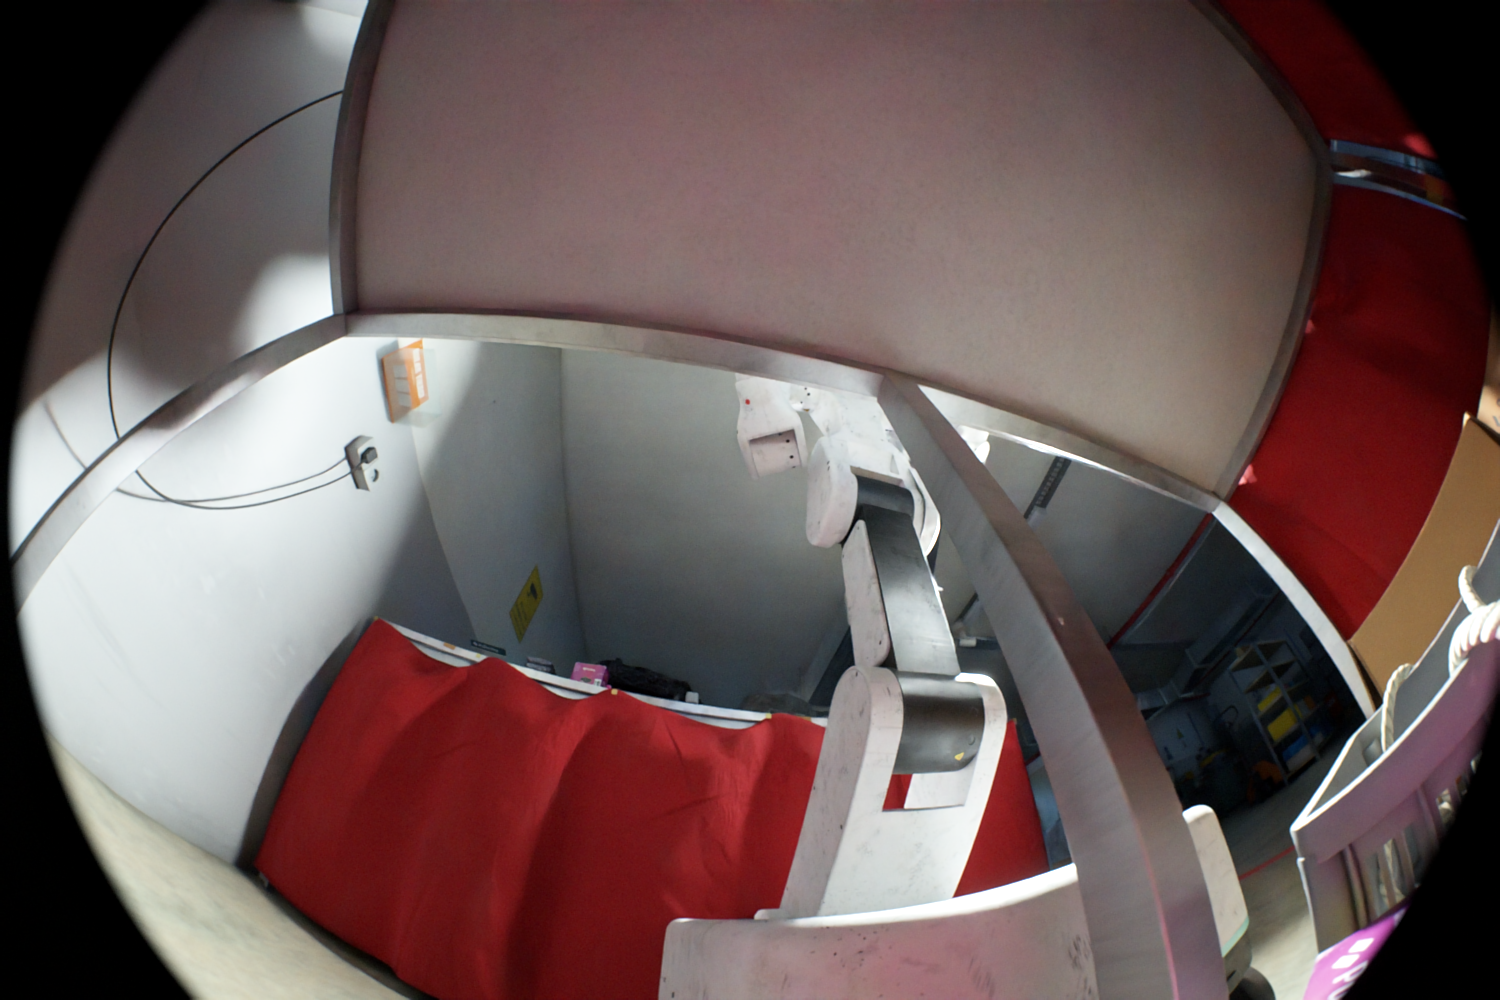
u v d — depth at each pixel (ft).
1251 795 5.723
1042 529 9.482
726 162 1.311
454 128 1.074
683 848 2.299
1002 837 2.565
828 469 2.528
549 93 1.065
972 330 1.669
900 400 1.465
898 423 1.456
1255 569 10.341
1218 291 1.320
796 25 0.943
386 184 1.153
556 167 1.273
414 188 1.206
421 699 2.599
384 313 1.442
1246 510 1.914
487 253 1.458
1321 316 0.985
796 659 12.351
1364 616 0.698
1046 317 1.596
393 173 1.129
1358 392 0.793
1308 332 1.144
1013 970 0.328
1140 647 12.802
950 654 1.684
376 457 2.890
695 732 3.244
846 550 2.428
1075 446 1.824
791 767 3.069
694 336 1.606
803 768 3.042
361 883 1.281
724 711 3.533
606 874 2.062
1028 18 0.757
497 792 2.240
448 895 1.497
